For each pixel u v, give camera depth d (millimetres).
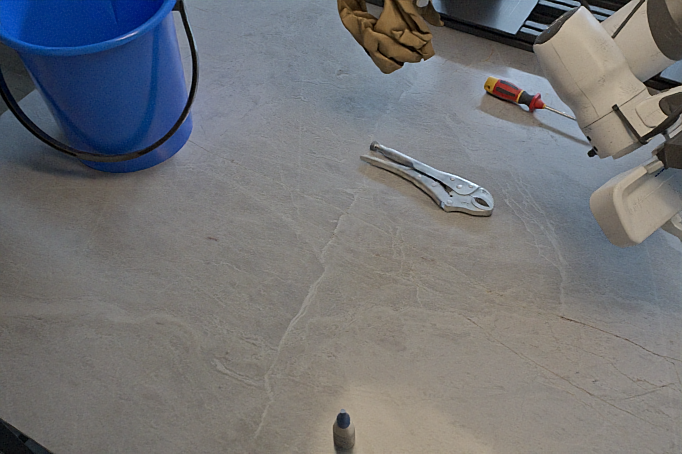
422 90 1253
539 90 1244
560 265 996
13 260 1025
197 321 949
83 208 1088
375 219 1059
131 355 918
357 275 993
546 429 840
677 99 783
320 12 1419
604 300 956
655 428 838
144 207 1086
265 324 944
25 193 1111
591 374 885
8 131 1207
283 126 1200
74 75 961
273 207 1080
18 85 2696
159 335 937
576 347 910
